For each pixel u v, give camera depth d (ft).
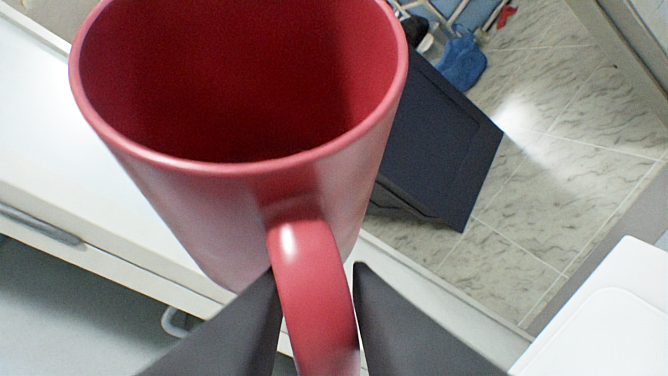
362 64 0.396
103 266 1.076
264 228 0.267
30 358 1.178
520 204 4.683
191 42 0.410
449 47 7.350
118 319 1.532
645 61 2.849
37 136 1.228
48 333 1.288
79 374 1.233
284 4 0.403
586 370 0.822
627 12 2.543
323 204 0.292
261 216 0.271
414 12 8.100
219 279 0.451
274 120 0.569
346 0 0.364
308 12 0.402
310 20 0.410
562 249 3.929
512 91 6.020
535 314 3.791
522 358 0.956
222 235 0.309
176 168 0.227
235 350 0.173
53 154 1.205
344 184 0.291
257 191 0.246
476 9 7.530
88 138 1.418
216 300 1.197
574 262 3.755
